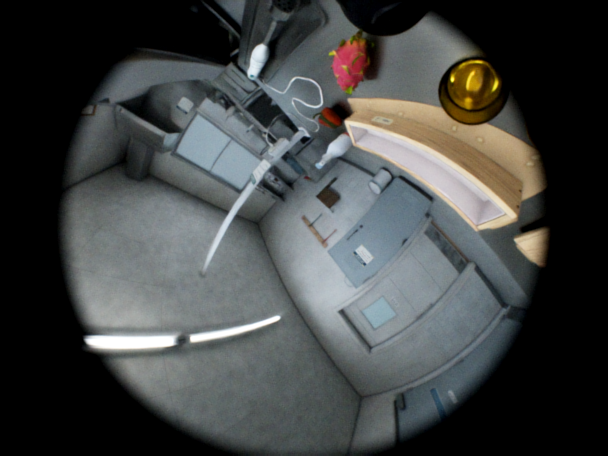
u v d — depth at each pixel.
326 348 1.127
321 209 2.156
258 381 0.366
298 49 0.096
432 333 0.440
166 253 0.699
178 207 1.198
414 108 0.095
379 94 0.129
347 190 1.977
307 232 2.157
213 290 0.953
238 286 1.296
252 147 1.799
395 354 0.578
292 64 0.156
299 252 2.105
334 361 0.939
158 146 0.582
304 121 0.513
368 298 1.302
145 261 0.424
